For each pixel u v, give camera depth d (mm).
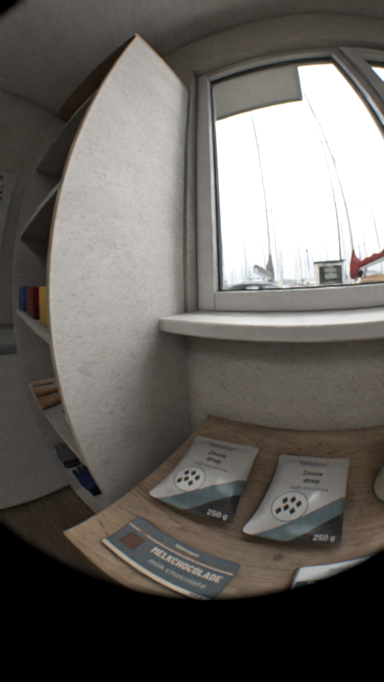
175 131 467
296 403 327
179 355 432
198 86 590
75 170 219
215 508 124
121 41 519
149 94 355
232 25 489
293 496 119
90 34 382
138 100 323
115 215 295
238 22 463
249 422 367
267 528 77
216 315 409
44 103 765
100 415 217
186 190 499
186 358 459
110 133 270
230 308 464
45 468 316
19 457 242
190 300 479
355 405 264
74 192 222
